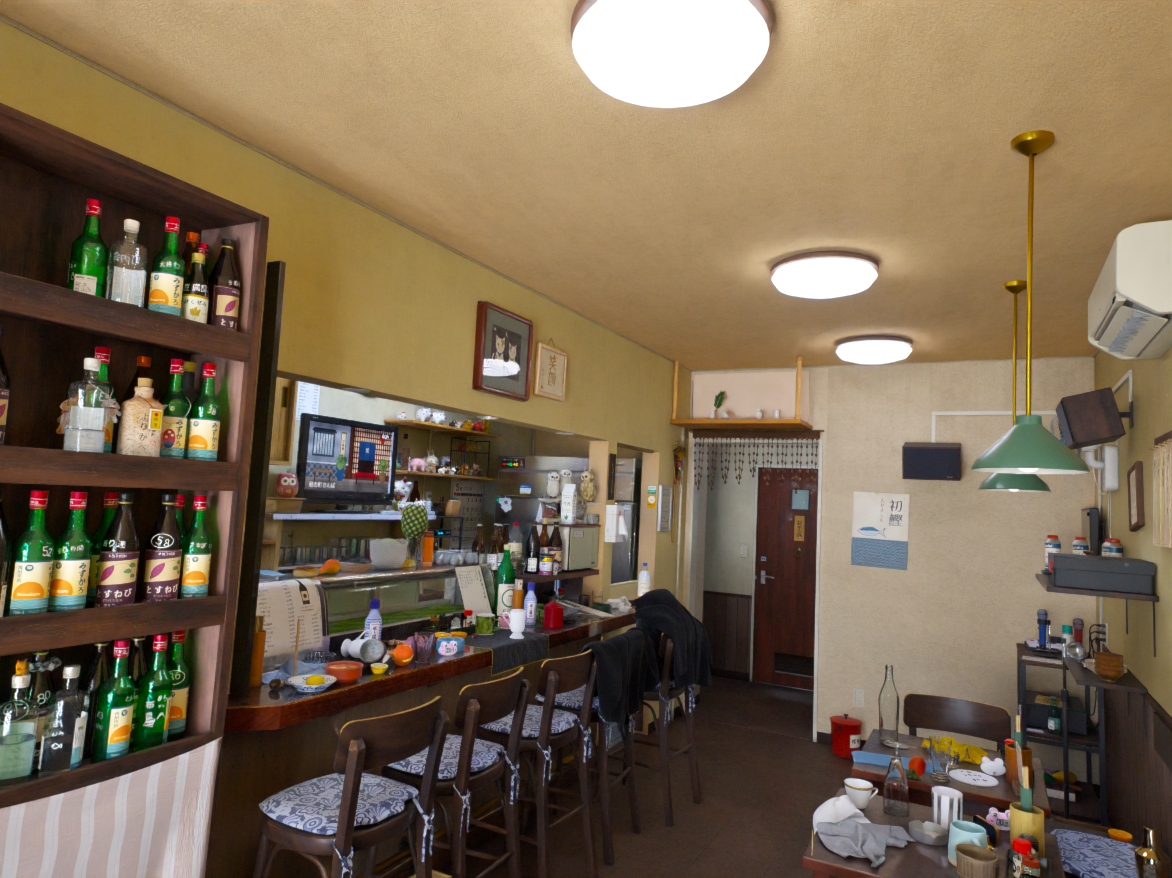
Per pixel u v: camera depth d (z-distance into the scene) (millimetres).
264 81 2101
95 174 1946
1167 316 2560
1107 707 4391
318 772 2743
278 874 2598
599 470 4847
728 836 3844
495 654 3316
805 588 7116
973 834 2048
